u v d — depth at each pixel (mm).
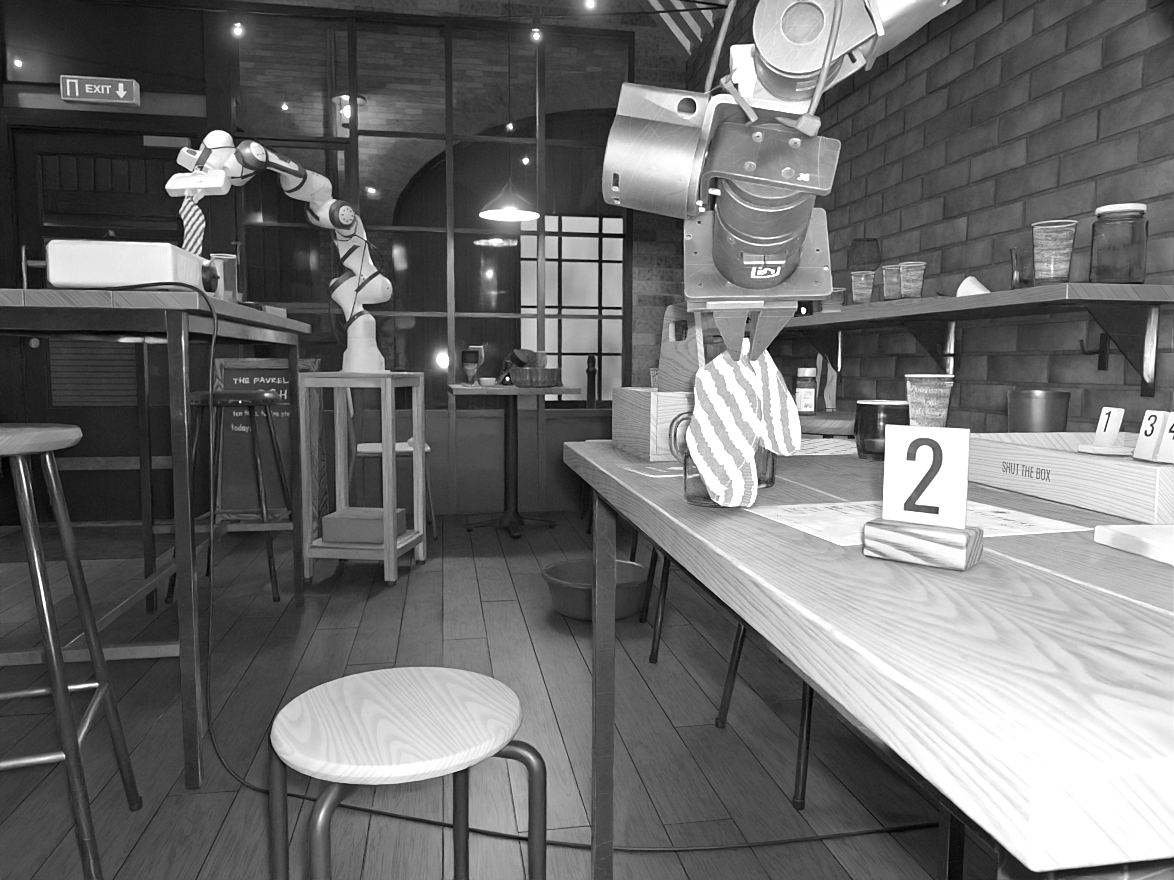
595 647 1243
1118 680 318
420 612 2918
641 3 4714
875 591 442
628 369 4908
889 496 524
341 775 871
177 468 1641
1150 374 1665
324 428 4652
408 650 2532
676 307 1126
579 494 4939
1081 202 1848
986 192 2170
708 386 693
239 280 4520
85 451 4461
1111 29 1767
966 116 2249
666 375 1174
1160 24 1641
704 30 4423
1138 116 1695
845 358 2938
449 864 1453
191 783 1698
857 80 2833
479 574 3446
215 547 3920
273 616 2863
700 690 2233
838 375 2979
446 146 4619
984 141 2175
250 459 4120
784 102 547
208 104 4390
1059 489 729
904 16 479
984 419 2193
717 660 2461
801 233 540
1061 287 1527
